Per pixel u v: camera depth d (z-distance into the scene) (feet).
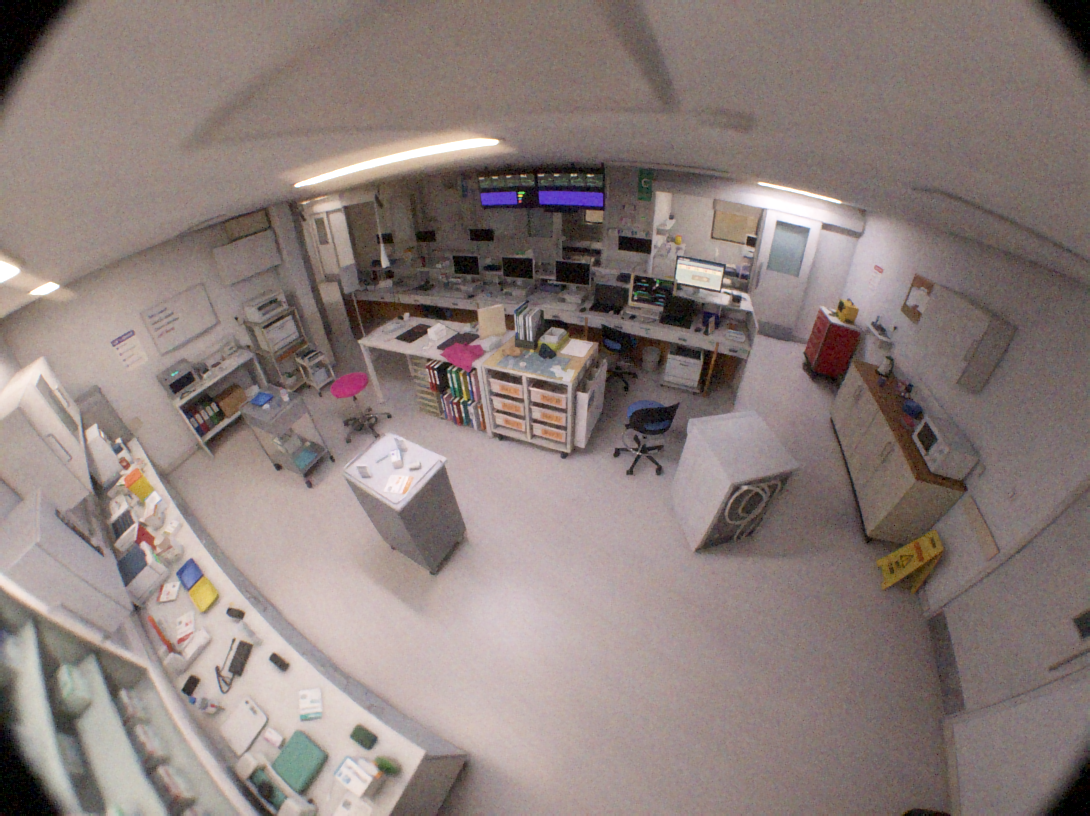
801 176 4.786
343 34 0.516
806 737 4.360
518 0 0.509
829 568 7.378
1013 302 4.424
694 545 8.197
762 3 0.417
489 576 7.930
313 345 14.961
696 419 8.096
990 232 2.720
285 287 13.306
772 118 1.434
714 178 15.101
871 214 11.951
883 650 5.333
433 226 23.096
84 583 1.843
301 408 9.194
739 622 6.665
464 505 9.654
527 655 6.400
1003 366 4.778
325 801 2.232
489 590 7.631
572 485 10.255
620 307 14.124
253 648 3.577
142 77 0.319
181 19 0.235
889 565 6.695
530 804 3.999
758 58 0.713
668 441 11.666
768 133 1.881
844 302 12.774
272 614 5.379
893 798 2.843
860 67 0.546
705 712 5.190
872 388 9.078
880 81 0.574
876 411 8.619
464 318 18.389
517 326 10.416
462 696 5.620
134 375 7.969
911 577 6.421
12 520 1.419
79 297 5.508
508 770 4.496
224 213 6.013
